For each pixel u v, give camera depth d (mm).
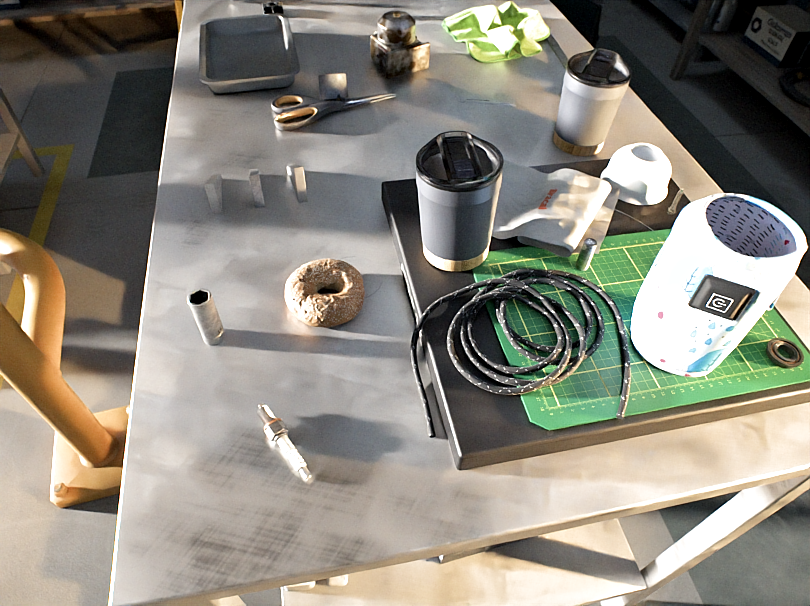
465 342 538
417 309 575
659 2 3038
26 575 1207
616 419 494
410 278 600
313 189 741
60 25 2983
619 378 518
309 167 772
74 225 1944
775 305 625
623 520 1318
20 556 1233
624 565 1016
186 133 821
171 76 2628
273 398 536
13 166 2160
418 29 1061
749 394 513
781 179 2206
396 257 662
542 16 1114
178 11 2180
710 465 499
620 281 598
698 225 435
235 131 826
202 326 550
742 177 2207
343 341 581
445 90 914
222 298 615
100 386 1526
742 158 2293
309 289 593
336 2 1136
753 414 534
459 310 560
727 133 2412
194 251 662
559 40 1045
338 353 571
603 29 3061
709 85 2686
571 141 787
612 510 472
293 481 483
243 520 460
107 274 1797
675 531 1302
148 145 2261
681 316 472
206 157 783
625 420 494
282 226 693
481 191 521
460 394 508
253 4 1124
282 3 1129
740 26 2870
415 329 556
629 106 896
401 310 610
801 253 420
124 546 444
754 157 2300
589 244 582
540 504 474
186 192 732
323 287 615
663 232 651
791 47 2294
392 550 447
